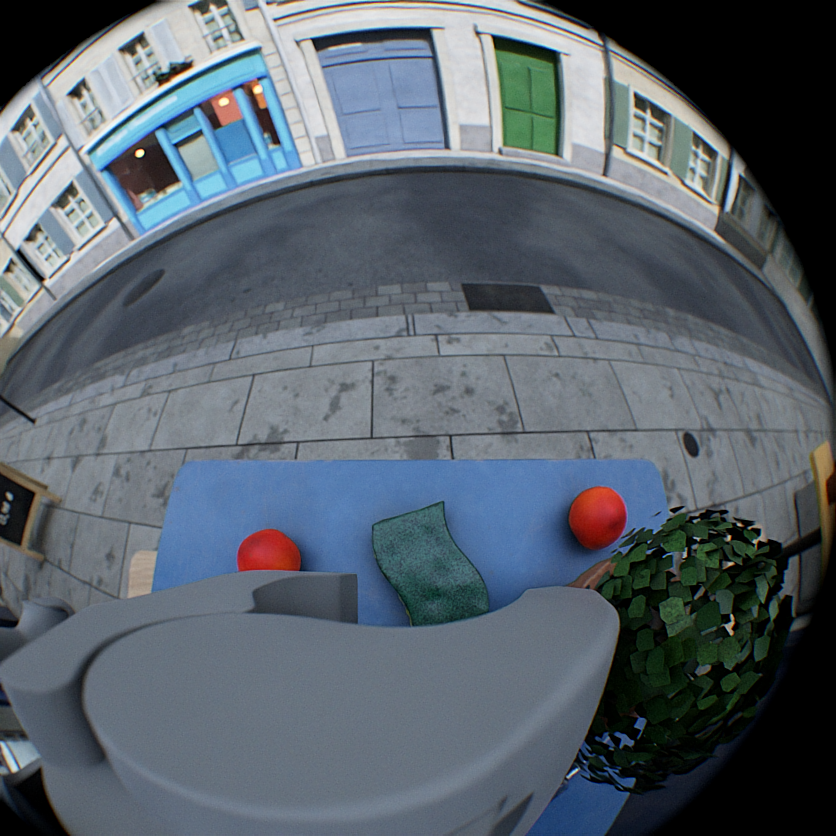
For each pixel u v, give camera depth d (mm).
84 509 1361
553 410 1043
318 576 94
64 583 1174
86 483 1447
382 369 1291
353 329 1436
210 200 3824
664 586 58
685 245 1441
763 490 486
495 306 1335
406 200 2162
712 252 1353
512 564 231
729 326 912
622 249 1449
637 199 1891
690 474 752
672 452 820
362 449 1146
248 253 2190
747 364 751
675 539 66
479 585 208
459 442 1076
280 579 79
